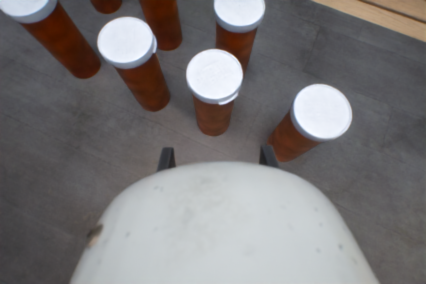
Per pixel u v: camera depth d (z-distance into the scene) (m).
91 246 0.057
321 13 0.302
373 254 0.224
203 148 0.249
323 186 0.241
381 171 0.246
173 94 0.265
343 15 0.302
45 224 0.224
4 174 0.236
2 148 0.243
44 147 0.245
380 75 0.279
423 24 0.650
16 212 0.227
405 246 0.227
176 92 0.266
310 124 0.160
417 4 0.669
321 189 0.240
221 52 0.174
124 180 0.237
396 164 0.249
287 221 0.051
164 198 0.057
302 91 0.166
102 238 0.055
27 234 0.221
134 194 0.063
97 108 0.258
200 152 0.247
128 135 0.251
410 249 0.226
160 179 0.064
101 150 0.245
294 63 0.280
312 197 0.062
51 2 0.185
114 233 0.054
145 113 0.258
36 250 0.218
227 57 0.173
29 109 0.256
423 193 0.241
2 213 0.226
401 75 0.279
